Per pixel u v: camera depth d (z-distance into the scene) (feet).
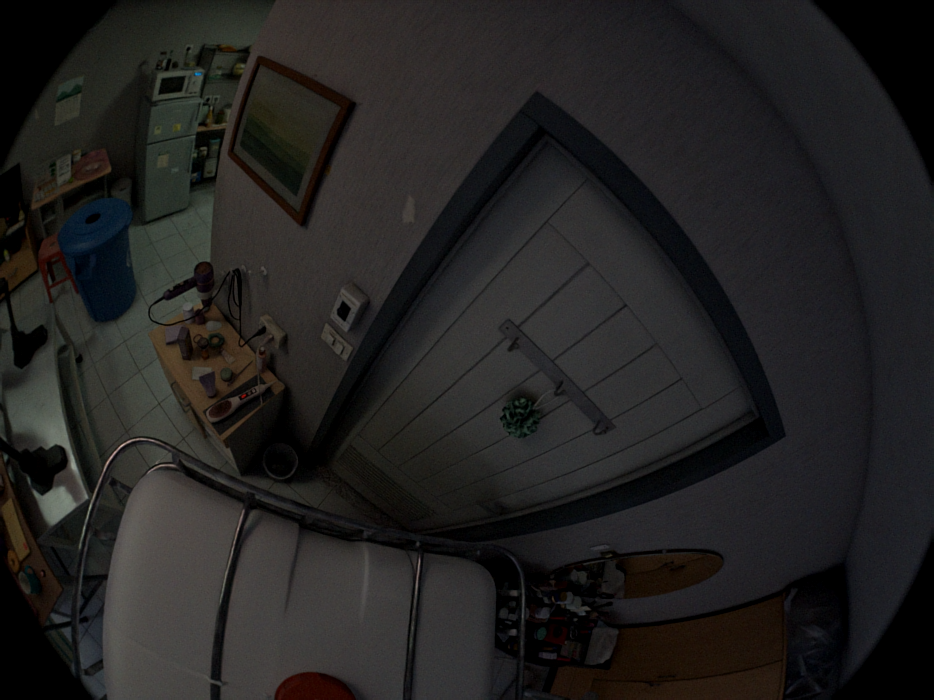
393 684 1.400
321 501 5.119
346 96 1.396
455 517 4.475
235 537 1.494
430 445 3.593
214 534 1.426
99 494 0.834
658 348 1.874
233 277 2.788
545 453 2.884
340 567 1.923
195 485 1.637
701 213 1.099
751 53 0.362
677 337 1.757
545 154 1.500
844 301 0.770
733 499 1.871
